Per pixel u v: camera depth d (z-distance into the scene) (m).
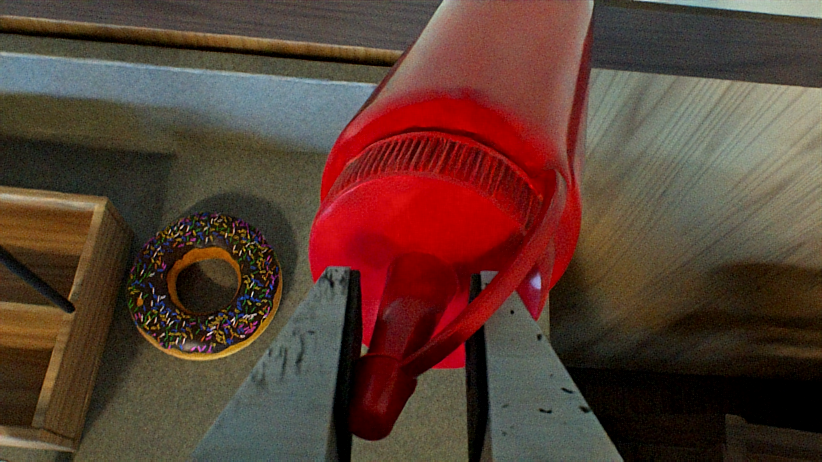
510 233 0.150
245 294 0.477
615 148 0.586
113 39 0.483
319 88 0.474
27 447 0.454
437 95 0.166
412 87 0.172
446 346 0.130
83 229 0.501
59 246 0.501
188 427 0.468
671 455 0.894
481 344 0.130
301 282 0.514
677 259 0.806
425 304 0.147
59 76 0.474
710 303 0.945
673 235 0.745
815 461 0.906
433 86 0.170
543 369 0.124
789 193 0.646
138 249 0.514
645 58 0.466
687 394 1.440
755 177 0.621
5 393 0.459
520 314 0.134
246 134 0.533
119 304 0.496
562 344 1.175
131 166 0.540
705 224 0.716
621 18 0.431
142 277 0.473
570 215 0.172
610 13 0.428
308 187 0.545
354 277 0.141
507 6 0.231
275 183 0.544
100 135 0.544
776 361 1.217
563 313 1.015
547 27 0.227
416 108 0.166
